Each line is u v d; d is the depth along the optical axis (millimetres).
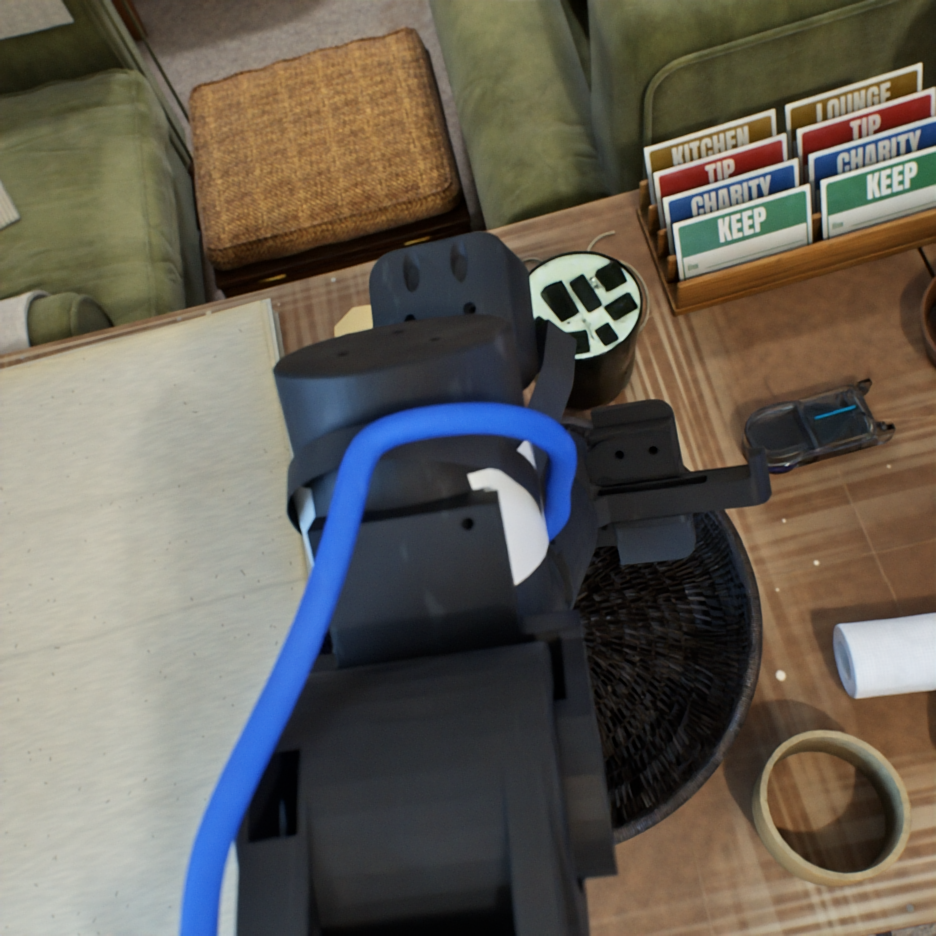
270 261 1450
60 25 1382
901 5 834
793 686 641
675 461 345
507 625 234
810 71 871
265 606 696
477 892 182
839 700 633
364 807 185
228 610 699
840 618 654
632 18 834
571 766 194
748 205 730
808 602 662
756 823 602
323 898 185
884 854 572
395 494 232
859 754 589
